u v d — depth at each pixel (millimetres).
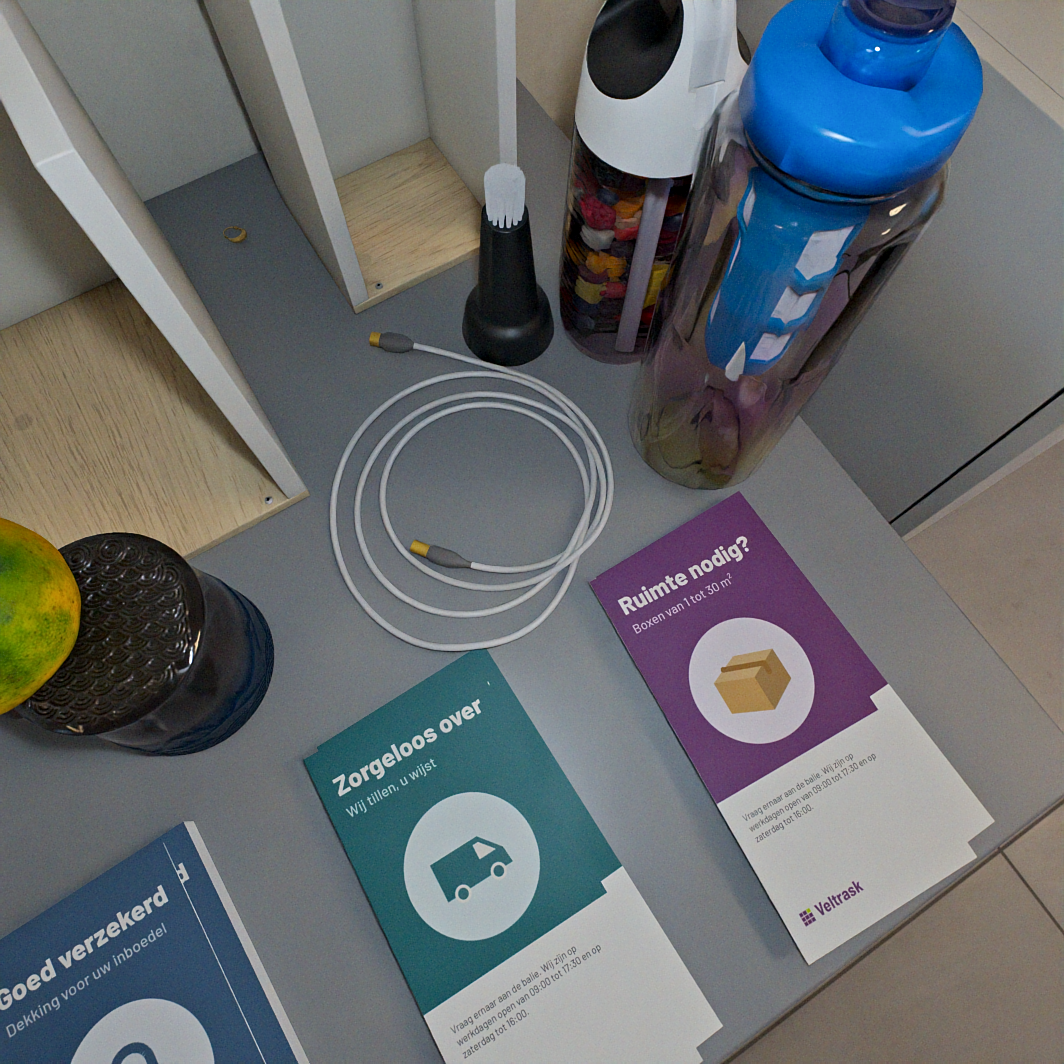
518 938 353
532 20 572
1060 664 1194
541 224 514
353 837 368
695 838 380
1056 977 1044
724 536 423
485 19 372
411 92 491
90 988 345
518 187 369
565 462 452
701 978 359
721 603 409
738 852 378
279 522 438
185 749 367
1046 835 1107
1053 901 1077
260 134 453
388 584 421
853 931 355
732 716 388
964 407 610
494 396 465
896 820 372
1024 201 481
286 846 378
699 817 384
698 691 393
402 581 426
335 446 455
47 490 436
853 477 787
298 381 471
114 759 392
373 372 473
